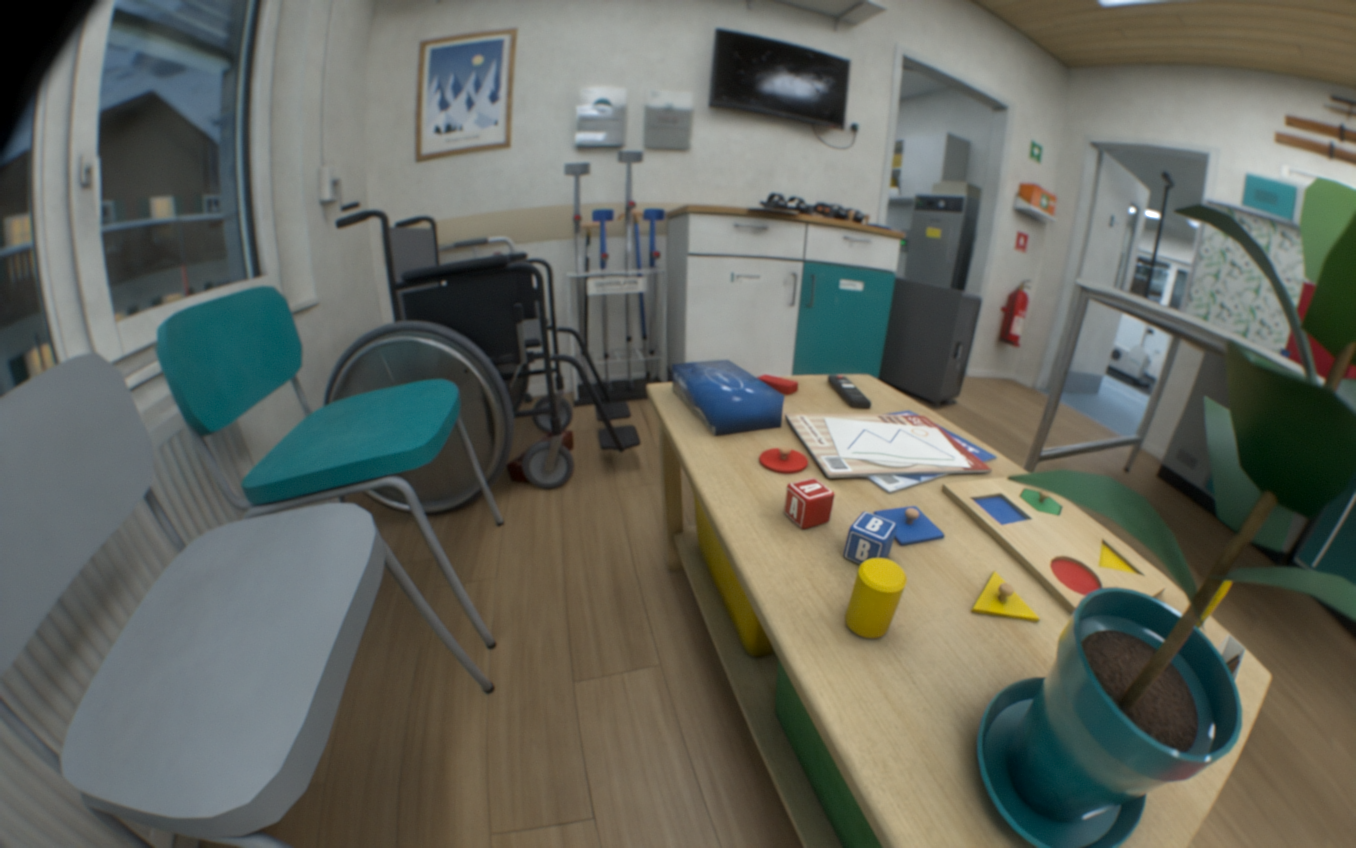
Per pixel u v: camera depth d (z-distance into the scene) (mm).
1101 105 1701
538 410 1189
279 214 728
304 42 407
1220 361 1401
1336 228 53
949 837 214
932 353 2176
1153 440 2227
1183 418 1678
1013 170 2201
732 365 803
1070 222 2361
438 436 683
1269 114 724
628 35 1212
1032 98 1884
